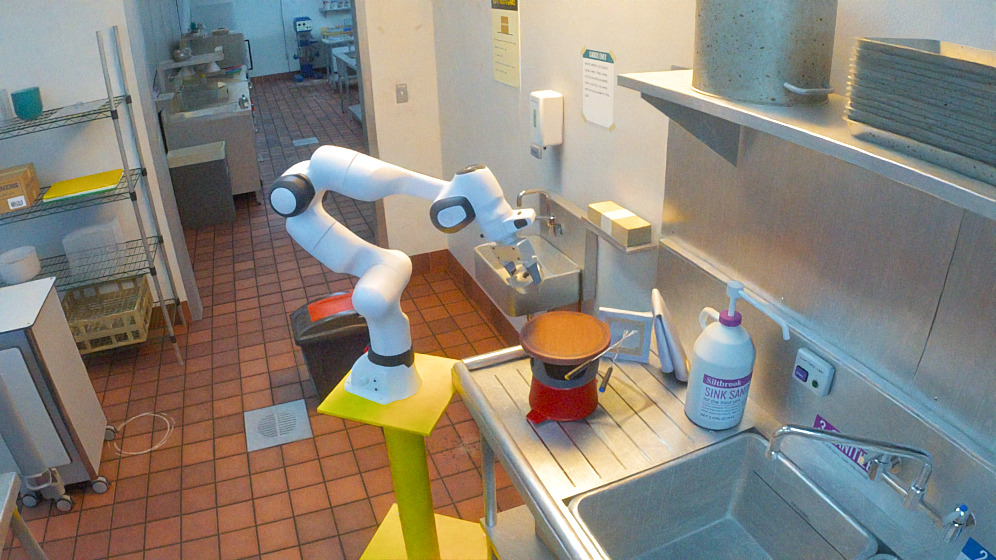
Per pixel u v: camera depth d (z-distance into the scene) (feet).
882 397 3.848
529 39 8.107
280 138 25.961
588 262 7.605
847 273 4.109
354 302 5.108
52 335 7.472
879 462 3.693
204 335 11.888
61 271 10.062
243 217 17.659
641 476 4.499
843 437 3.472
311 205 5.088
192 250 15.690
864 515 3.920
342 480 8.380
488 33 9.355
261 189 19.875
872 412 3.948
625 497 4.510
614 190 6.947
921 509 3.395
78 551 7.007
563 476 4.546
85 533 7.296
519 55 8.479
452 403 9.875
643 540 4.872
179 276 11.933
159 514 7.703
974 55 2.707
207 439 9.137
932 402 3.560
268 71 40.786
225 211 17.190
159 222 11.362
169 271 11.666
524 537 6.409
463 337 11.601
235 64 26.714
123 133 10.454
